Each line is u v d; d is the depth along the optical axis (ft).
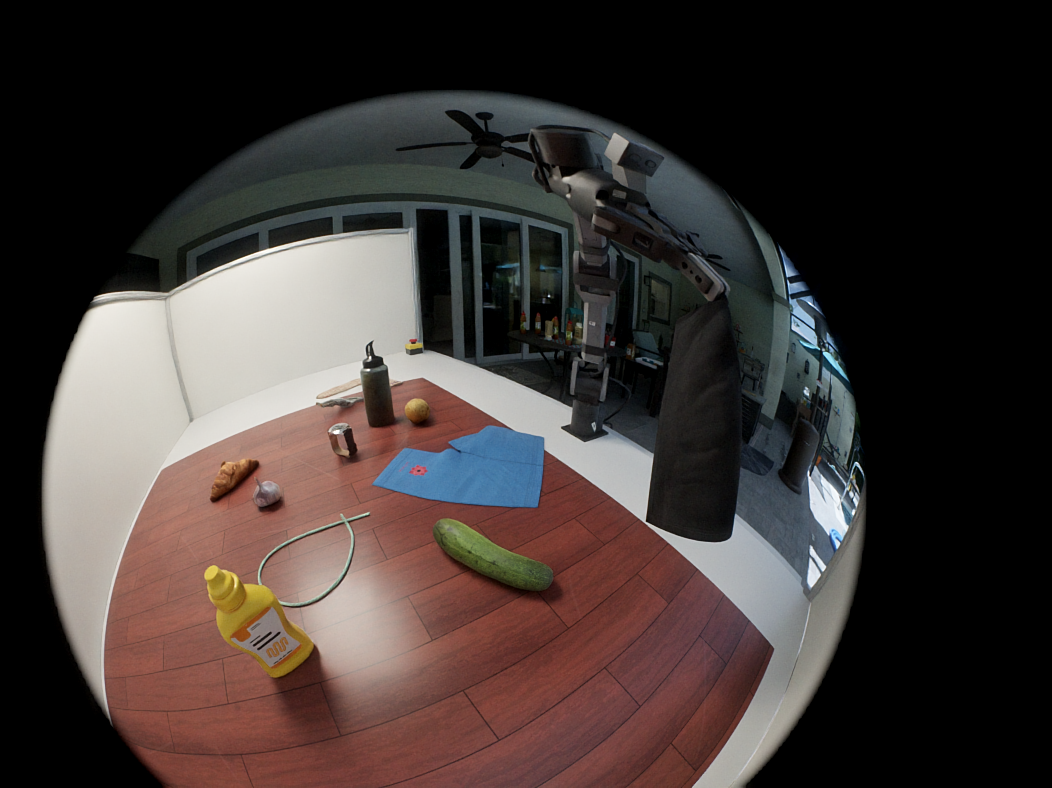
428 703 0.841
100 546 0.988
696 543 1.291
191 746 0.479
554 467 1.889
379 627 1.083
